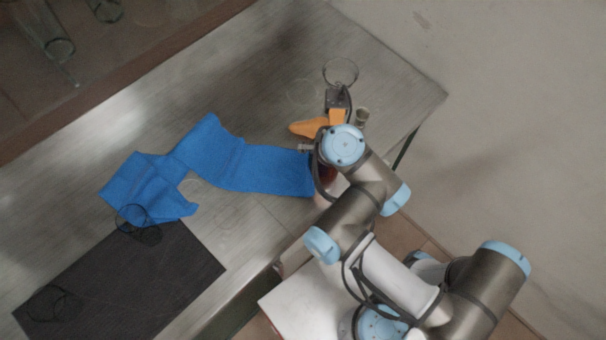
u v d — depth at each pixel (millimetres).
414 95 1219
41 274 964
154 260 983
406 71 1256
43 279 959
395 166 1735
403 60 1274
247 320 1627
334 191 1078
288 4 1361
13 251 985
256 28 1312
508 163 1254
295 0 1370
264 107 1184
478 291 533
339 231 569
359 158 608
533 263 1496
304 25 1323
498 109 1144
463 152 1380
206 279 967
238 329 1615
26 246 991
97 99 1049
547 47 920
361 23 1337
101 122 1112
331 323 911
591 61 868
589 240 1212
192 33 1134
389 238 1958
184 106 1177
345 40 1302
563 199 1182
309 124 1102
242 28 1273
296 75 1237
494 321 526
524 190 1279
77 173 1077
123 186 1056
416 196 1822
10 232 1004
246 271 982
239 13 1217
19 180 1043
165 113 1164
